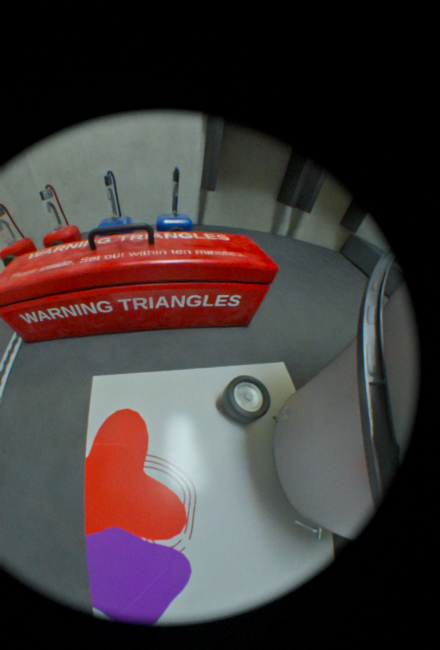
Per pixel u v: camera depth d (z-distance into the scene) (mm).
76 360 268
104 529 150
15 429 206
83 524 152
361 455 67
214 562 129
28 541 131
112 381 247
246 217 601
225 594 106
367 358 65
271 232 653
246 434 207
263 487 171
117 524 154
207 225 639
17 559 114
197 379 249
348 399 89
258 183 461
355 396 83
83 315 247
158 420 218
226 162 405
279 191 472
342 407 94
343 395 96
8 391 237
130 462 191
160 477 183
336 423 96
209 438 206
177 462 192
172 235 234
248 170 421
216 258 192
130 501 168
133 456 195
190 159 404
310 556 115
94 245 205
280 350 278
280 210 549
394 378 53
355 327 323
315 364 263
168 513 162
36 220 463
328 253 620
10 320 229
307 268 472
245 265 193
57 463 187
